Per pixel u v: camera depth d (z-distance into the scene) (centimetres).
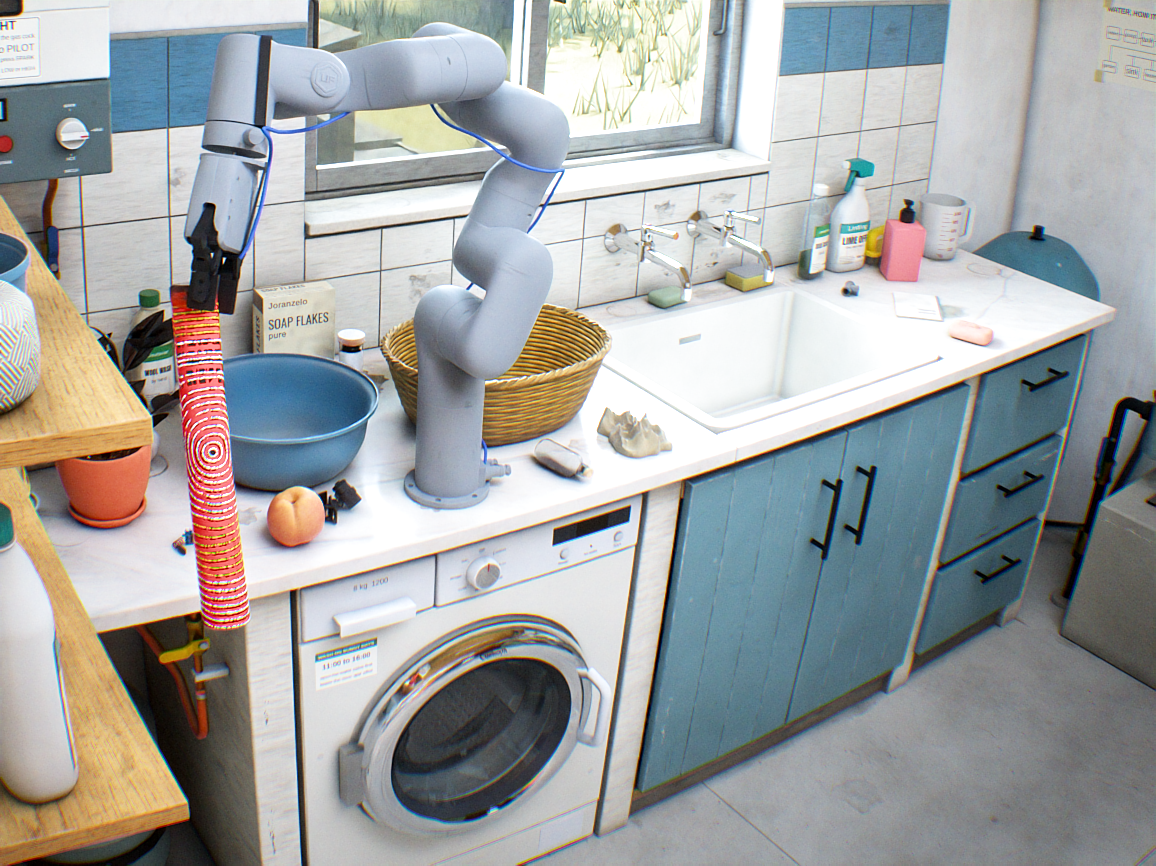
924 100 295.2
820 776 229.0
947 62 298.0
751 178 268.7
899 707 250.0
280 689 164.9
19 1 159.1
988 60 307.5
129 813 78.9
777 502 208.1
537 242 164.8
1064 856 201.1
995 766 227.7
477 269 166.3
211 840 197.0
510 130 164.9
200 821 201.6
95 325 198.9
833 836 211.1
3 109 160.9
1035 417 252.1
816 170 279.4
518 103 164.7
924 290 267.2
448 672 174.7
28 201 188.2
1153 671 248.0
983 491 247.8
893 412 221.4
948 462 236.1
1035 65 319.3
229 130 136.1
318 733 170.9
